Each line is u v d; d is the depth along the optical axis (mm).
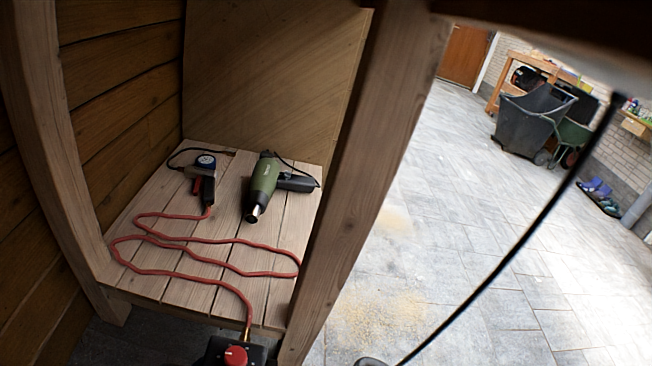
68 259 473
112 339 598
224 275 608
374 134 294
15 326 354
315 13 769
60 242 443
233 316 534
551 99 2411
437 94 3925
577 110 2272
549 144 3094
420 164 1803
